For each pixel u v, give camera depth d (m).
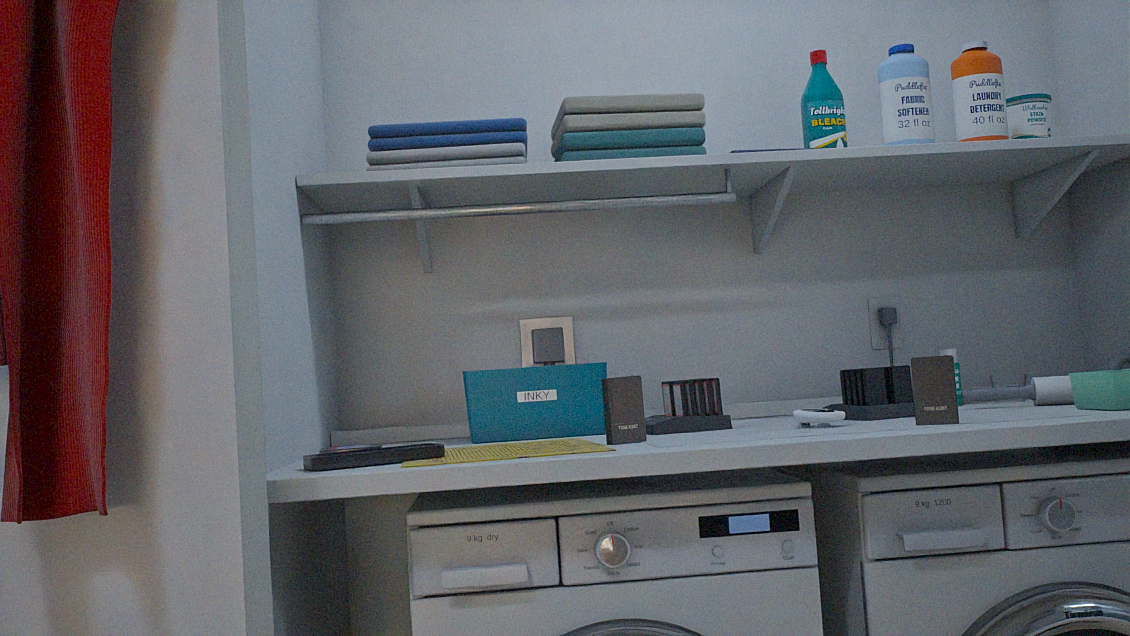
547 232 2.066
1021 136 1.976
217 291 1.059
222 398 1.053
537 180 1.789
